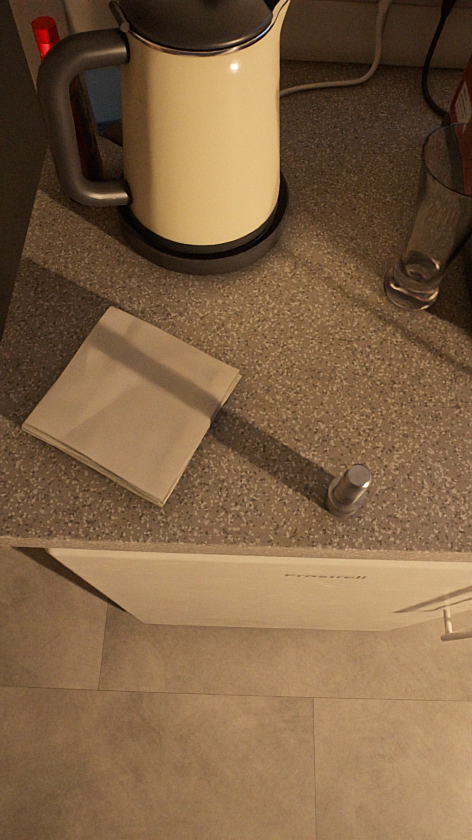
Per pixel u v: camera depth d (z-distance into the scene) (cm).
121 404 49.2
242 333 55.1
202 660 126.2
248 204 52.9
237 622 114.2
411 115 68.8
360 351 54.7
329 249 59.7
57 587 131.9
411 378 53.6
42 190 62.1
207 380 50.5
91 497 48.0
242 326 55.5
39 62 73.1
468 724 122.2
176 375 50.6
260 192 52.9
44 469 48.9
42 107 44.1
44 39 46.7
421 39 69.4
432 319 56.4
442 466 50.0
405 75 72.0
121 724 120.5
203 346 54.4
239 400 52.1
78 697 122.4
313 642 128.4
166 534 46.9
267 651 127.4
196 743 119.4
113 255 58.6
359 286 57.8
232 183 49.9
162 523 47.3
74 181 50.5
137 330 52.4
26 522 47.0
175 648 127.1
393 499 48.6
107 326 52.5
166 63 41.0
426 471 49.8
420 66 72.5
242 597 77.1
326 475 49.4
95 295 56.5
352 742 120.2
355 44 70.3
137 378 50.4
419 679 125.7
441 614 90.7
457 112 60.8
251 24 40.3
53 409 48.9
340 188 63.4
